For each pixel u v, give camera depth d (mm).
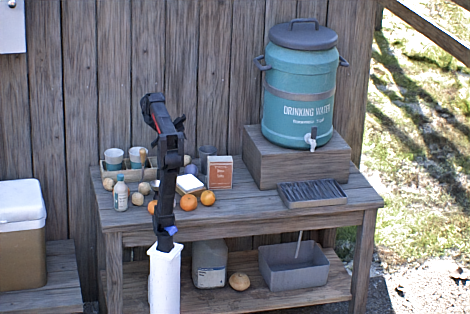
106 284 3664
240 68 3655
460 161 5628
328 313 4053
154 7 3458
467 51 6445
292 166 3495
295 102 3406
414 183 5339
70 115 3540
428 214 4972
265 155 3444
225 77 3654
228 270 3811
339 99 3835
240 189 3504
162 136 2878
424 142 5906
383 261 4494
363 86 5062
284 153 3463
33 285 3377
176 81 3604
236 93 3694
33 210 3252
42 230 3304
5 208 3228
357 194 3511
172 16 3493
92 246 3796
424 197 5145
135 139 3655
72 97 3513
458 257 4552
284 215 3372
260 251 3810
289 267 3849
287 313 4040
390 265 4461
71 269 3527
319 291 3692
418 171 5488
